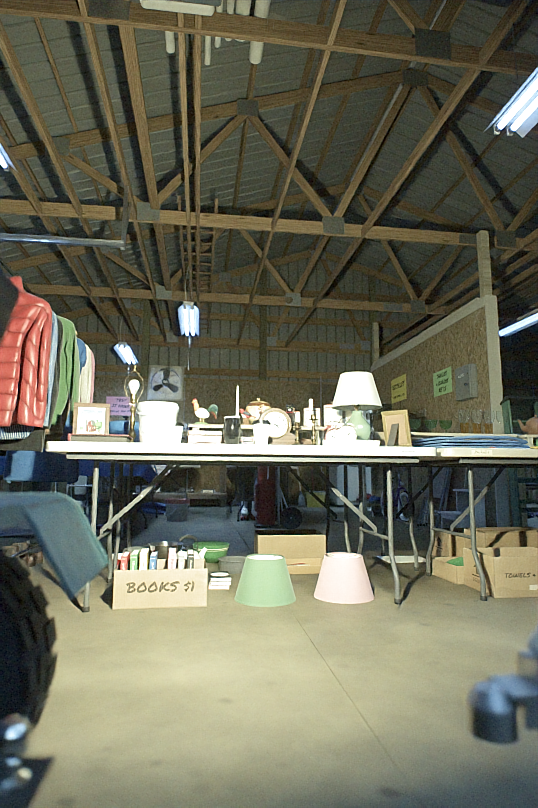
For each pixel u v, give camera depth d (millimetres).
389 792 949
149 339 10011
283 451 2320
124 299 10054
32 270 7978
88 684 1430
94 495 2313
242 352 10306
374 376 8476
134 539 4576
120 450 2223
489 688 621
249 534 5036
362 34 3077
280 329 10484
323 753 1085
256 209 7968
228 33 2954
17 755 533
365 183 8377
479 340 5281
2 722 544
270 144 5524
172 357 10100
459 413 5654
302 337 10524
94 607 2255
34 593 929
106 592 2541
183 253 6298
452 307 7900
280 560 2413
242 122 5548
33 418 2442
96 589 2603
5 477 3149
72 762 1039
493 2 5011
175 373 10088
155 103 5313
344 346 10539
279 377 10330
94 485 2319
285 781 983
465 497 5242
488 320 5148
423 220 8681
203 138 6135
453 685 1442
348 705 1315
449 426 5875
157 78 4989
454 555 3521
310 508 8904
